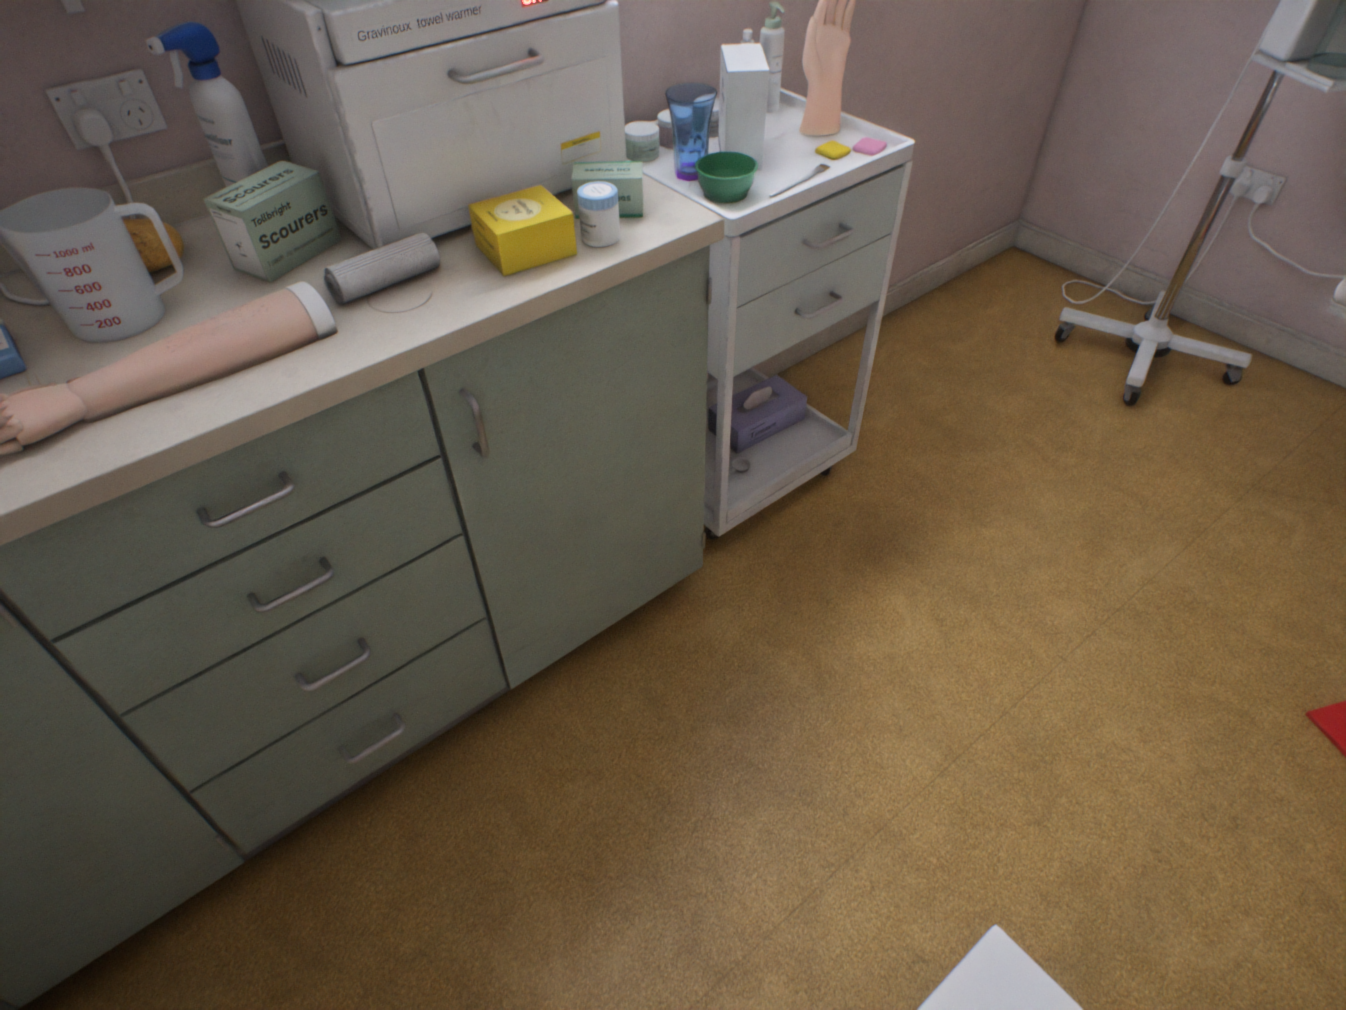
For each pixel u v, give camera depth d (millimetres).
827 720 1661
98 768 1096
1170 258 2570
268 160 1271
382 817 1539
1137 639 1784
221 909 1434
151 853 1241
